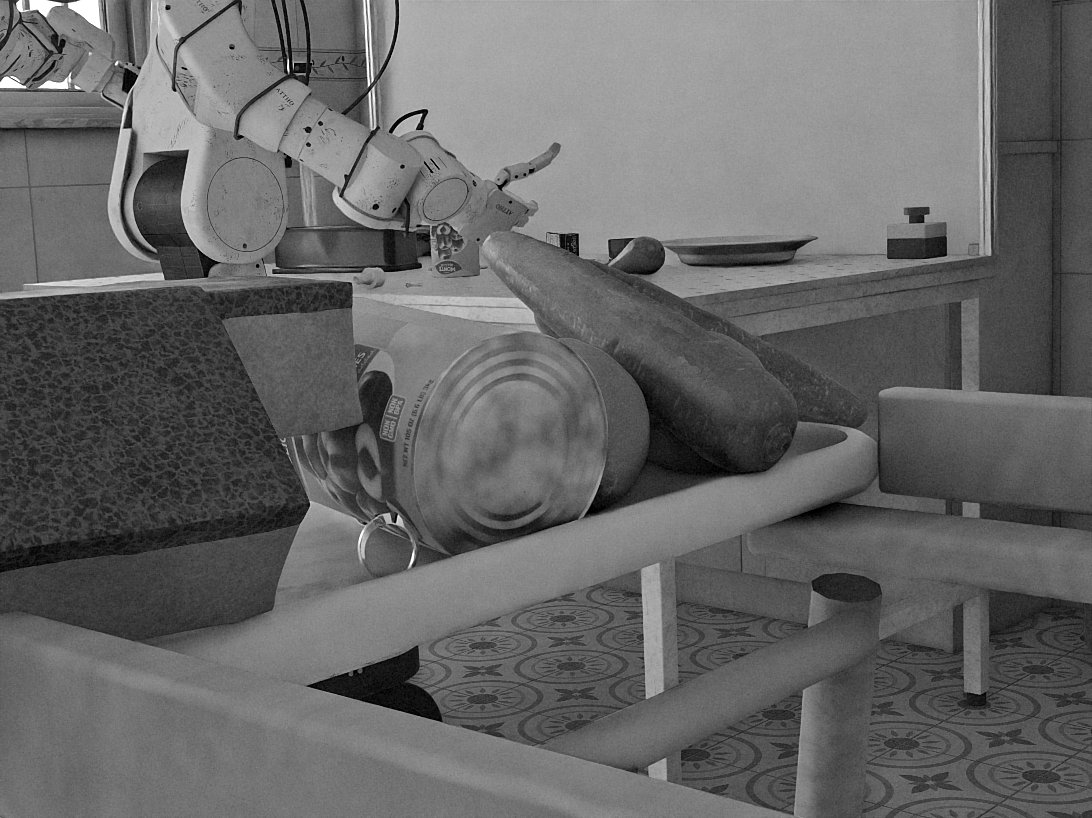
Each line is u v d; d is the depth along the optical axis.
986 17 2.458
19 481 0.363
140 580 0.380
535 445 0.509
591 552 0.511
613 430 0.561
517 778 0.243
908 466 0.635
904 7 2.571
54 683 0.322
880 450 0.642
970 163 2.529
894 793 2.258
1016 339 2.981
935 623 2.912
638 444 0.569
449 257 2.523
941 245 2.522
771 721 2.573
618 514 0.525
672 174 2.929
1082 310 3.053
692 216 2.911
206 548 0.382
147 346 0.406
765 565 3.116
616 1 2.964
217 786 0.290
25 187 3.664
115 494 0.370
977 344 2.517
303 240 2.835
